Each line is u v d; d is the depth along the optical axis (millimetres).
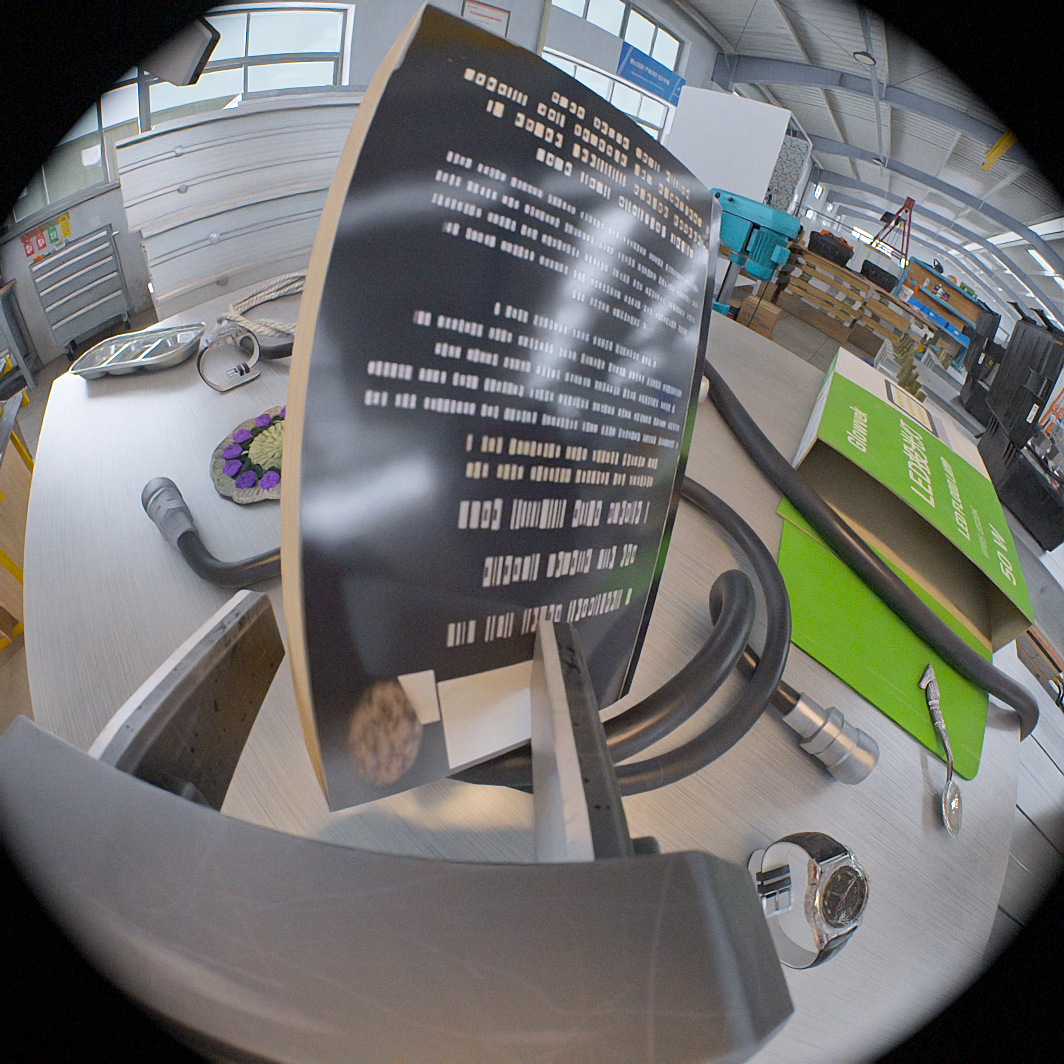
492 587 85
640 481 107
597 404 89
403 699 79
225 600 197
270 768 150
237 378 332
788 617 210
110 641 161
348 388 57
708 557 271
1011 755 179
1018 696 188
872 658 230
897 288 4676
